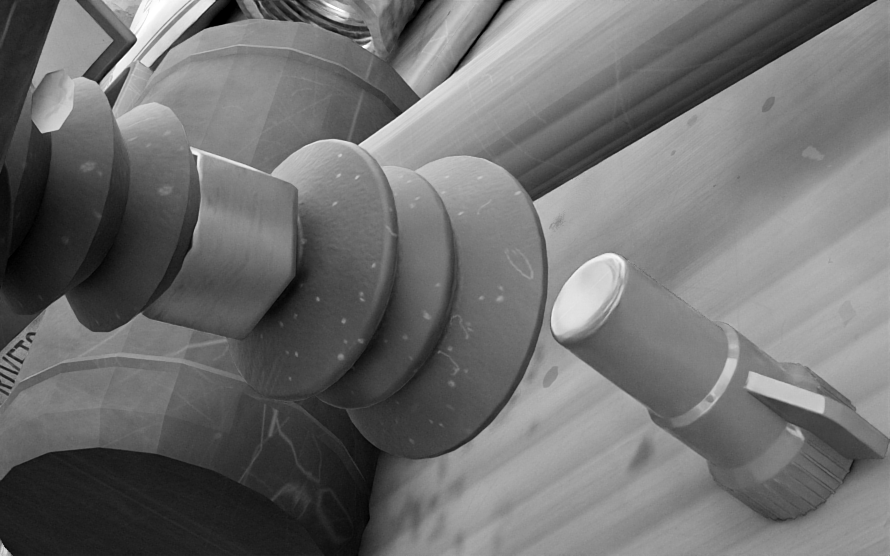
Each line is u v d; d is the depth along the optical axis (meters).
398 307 0.102
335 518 0.187
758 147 0.183
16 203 0.082
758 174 0.180
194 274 0.093
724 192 0.184
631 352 0.128
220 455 0.177
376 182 0.100
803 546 0.137
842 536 0.134
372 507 0.211
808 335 0.155
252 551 0.189
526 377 0.197
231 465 0.177
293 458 0.181
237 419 0.179
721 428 0.133
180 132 0.092
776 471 0.135
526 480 0.183
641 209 0.198
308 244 0.100
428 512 0.198
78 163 0.086
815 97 0.179
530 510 0.178
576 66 0.169
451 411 0.106
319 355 0.100
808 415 0.132
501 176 0.110
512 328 0.104
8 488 0.186
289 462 0.180
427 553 0.192
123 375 0.180
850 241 0.158
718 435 0.134
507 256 0.106
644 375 0.130
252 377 0.105
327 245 0.099
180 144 0.091
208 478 0.178
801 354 0.154
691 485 0.156
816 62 0.183
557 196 0.220
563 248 0.209
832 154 0.169
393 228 0.099
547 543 0.171
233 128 0.213
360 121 0.223
